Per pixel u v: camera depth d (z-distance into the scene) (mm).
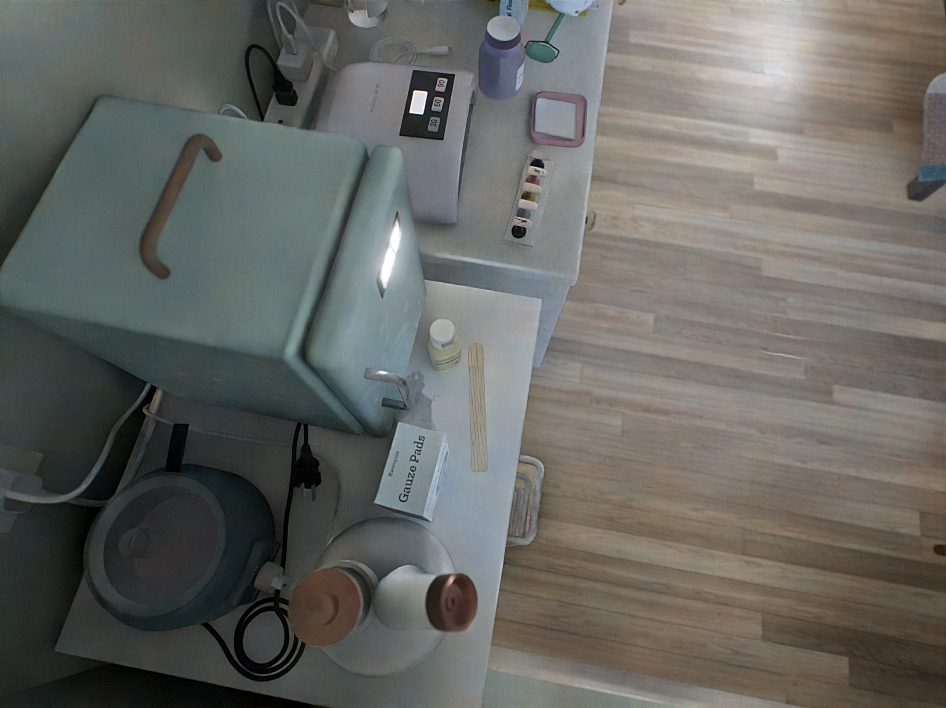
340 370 369
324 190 399
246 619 535
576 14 801
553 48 803
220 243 383
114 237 384
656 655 1198
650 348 1445
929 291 1512
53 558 539
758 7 1880
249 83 703
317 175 403
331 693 519
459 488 585
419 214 683
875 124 1710
